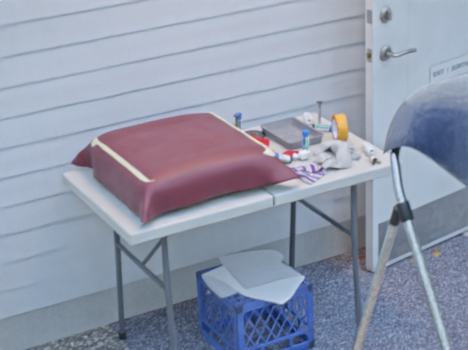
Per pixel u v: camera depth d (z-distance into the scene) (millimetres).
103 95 4643
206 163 4202
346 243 5467
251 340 4603
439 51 5132
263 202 4283
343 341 4793
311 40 5014
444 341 2704
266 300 4550
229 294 4601
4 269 4692
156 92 4752
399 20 4927
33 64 4469
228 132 4442
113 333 4935
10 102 4475
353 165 4508
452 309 4980
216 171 4202
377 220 5196
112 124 4708
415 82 5095
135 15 4599
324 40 5044
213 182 4203
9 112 4484
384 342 4772
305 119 4914
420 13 4993
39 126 4562
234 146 4309
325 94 5137
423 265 2716
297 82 5053
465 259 5370
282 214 5243
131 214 4207
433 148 2659
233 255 4889
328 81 5125
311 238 5362
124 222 4151
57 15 4452
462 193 5504
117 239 4665
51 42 4472
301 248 5354
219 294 4606
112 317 5002
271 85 4992
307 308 4682
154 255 4999
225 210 4218
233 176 4235
